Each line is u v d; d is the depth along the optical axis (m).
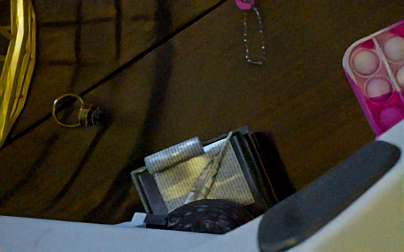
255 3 0.400
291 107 0.396
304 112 0.395
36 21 0.410
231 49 0.401
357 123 0.392
